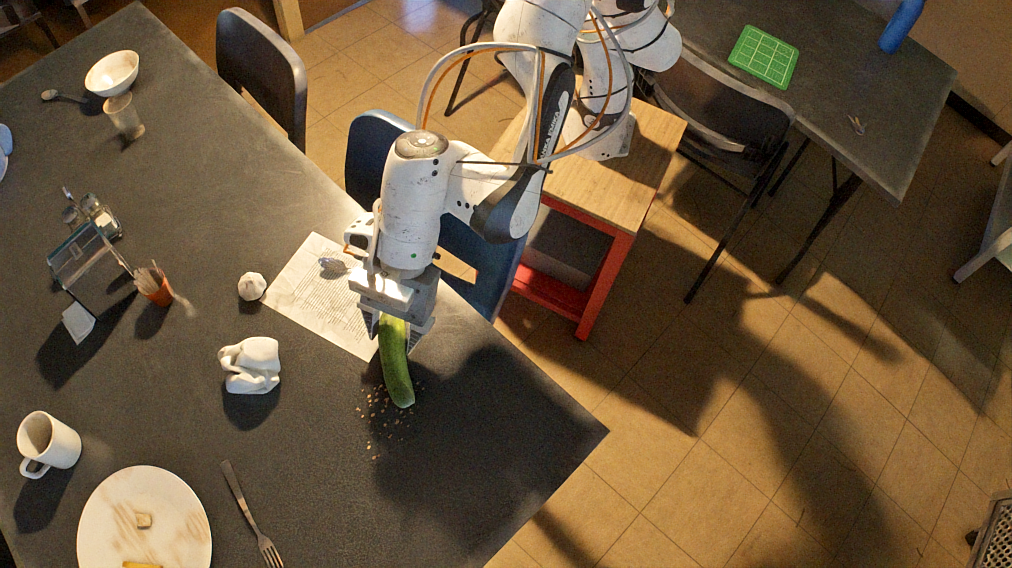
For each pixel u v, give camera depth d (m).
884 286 1.983
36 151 1.146
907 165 1.281
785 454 1.657
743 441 1.674
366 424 0.903
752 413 1.719
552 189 1.307
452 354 0.969
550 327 1.824
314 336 0.969
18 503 0.776
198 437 0.870
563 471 0.886
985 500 1.581
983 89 2.422
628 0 0.759
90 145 1.156
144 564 0.748
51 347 0.918
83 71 1.286
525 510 0.854
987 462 1.649
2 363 0.891
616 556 1.501
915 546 1.508
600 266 1.765
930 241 2.117
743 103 1.295
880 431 1.700
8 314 0.941
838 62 1.463
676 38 1.034
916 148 1.319
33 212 1.060
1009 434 1.703
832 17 1.591
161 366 0.922
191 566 0.760
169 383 0.909
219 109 1.215
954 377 1.809
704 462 1.639
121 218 1.062
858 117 1.348
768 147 1.370
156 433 0.865
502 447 0.899
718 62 1.390
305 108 1.215
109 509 0.786
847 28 1.570
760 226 2.070
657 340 1.823
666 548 1.515
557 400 0.941
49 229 1.041
